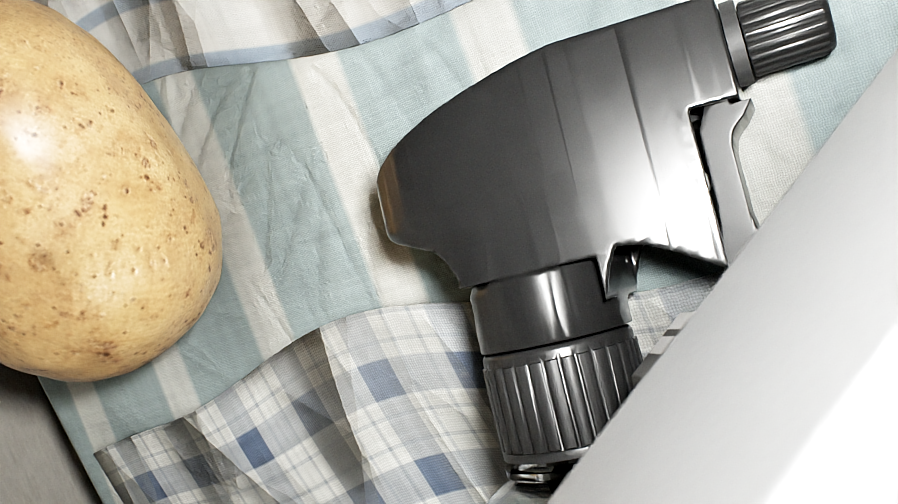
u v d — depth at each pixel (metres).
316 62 0.215
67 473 0.388
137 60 0.244
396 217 0.168
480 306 0.163
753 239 0.054
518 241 0.155
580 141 0.152
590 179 0.151
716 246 0.145
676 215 0.147
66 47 0.186
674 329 0.110
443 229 0.161
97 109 0.187
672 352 0.052
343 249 0.226
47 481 0.379
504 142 0.156
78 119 0.183
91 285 0.190
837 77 0.158
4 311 0.189
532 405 0.155
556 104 0.153
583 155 0.152
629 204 0.149
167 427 0.278
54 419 0.390
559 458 0.153
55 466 0.384
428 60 0.199
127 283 0.194
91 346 0.198
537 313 0.154
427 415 0.224
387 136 0.210
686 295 0.179
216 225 0.224
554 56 0.154
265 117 0.228
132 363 0.212
